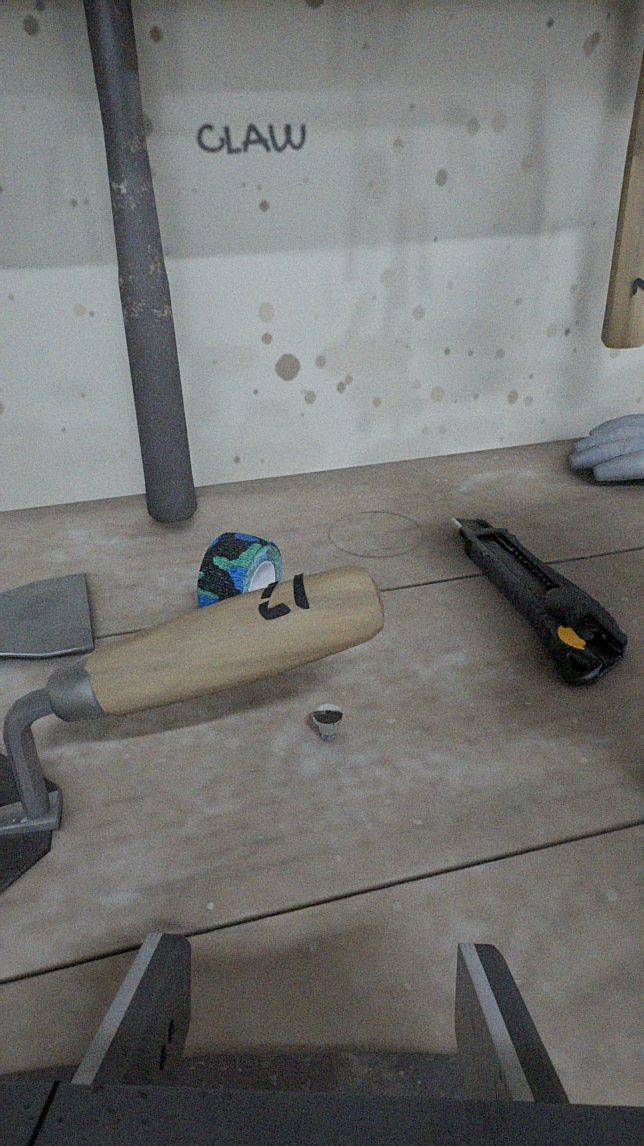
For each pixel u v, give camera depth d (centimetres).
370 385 55.6
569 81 48.7
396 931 25.6
